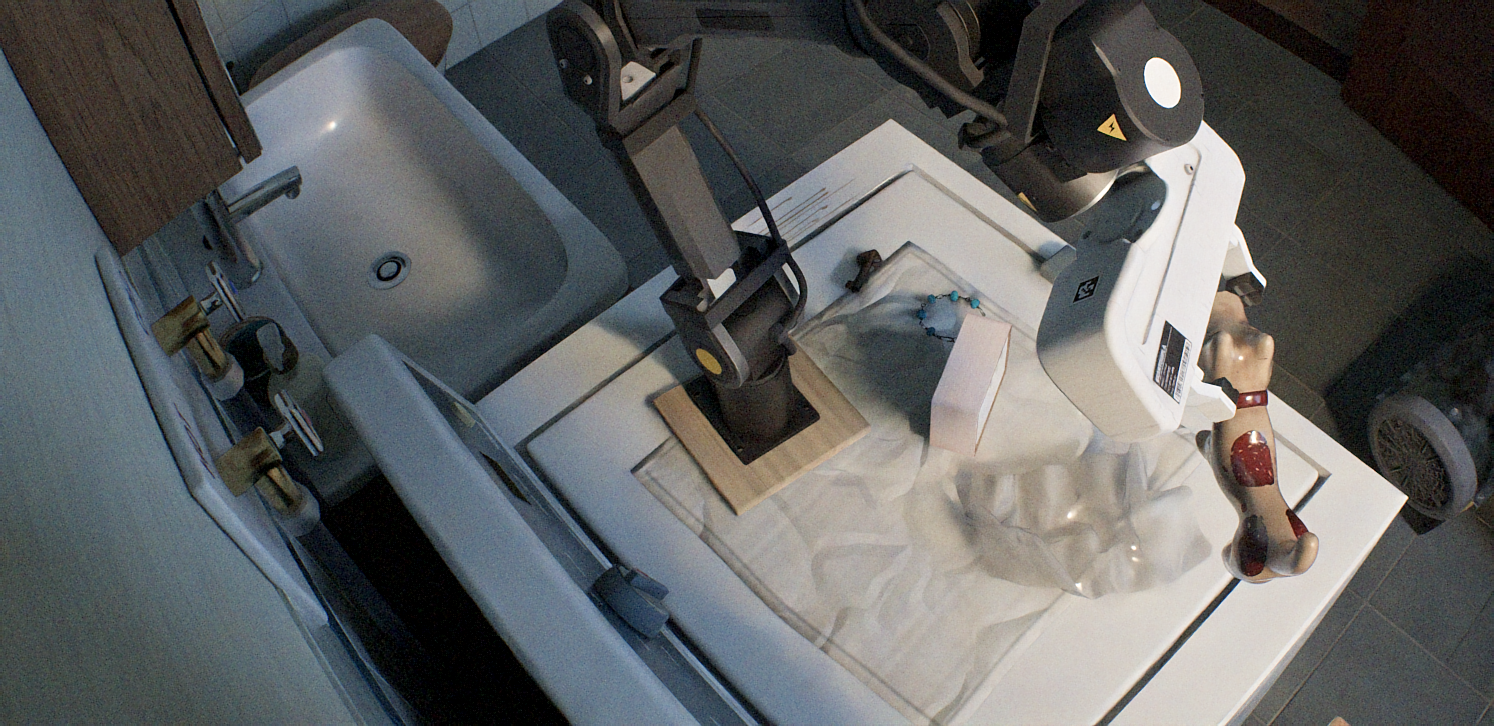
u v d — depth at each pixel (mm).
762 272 877
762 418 963
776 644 891
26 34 580
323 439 1047
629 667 717
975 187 1207
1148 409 548
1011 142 552
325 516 845
